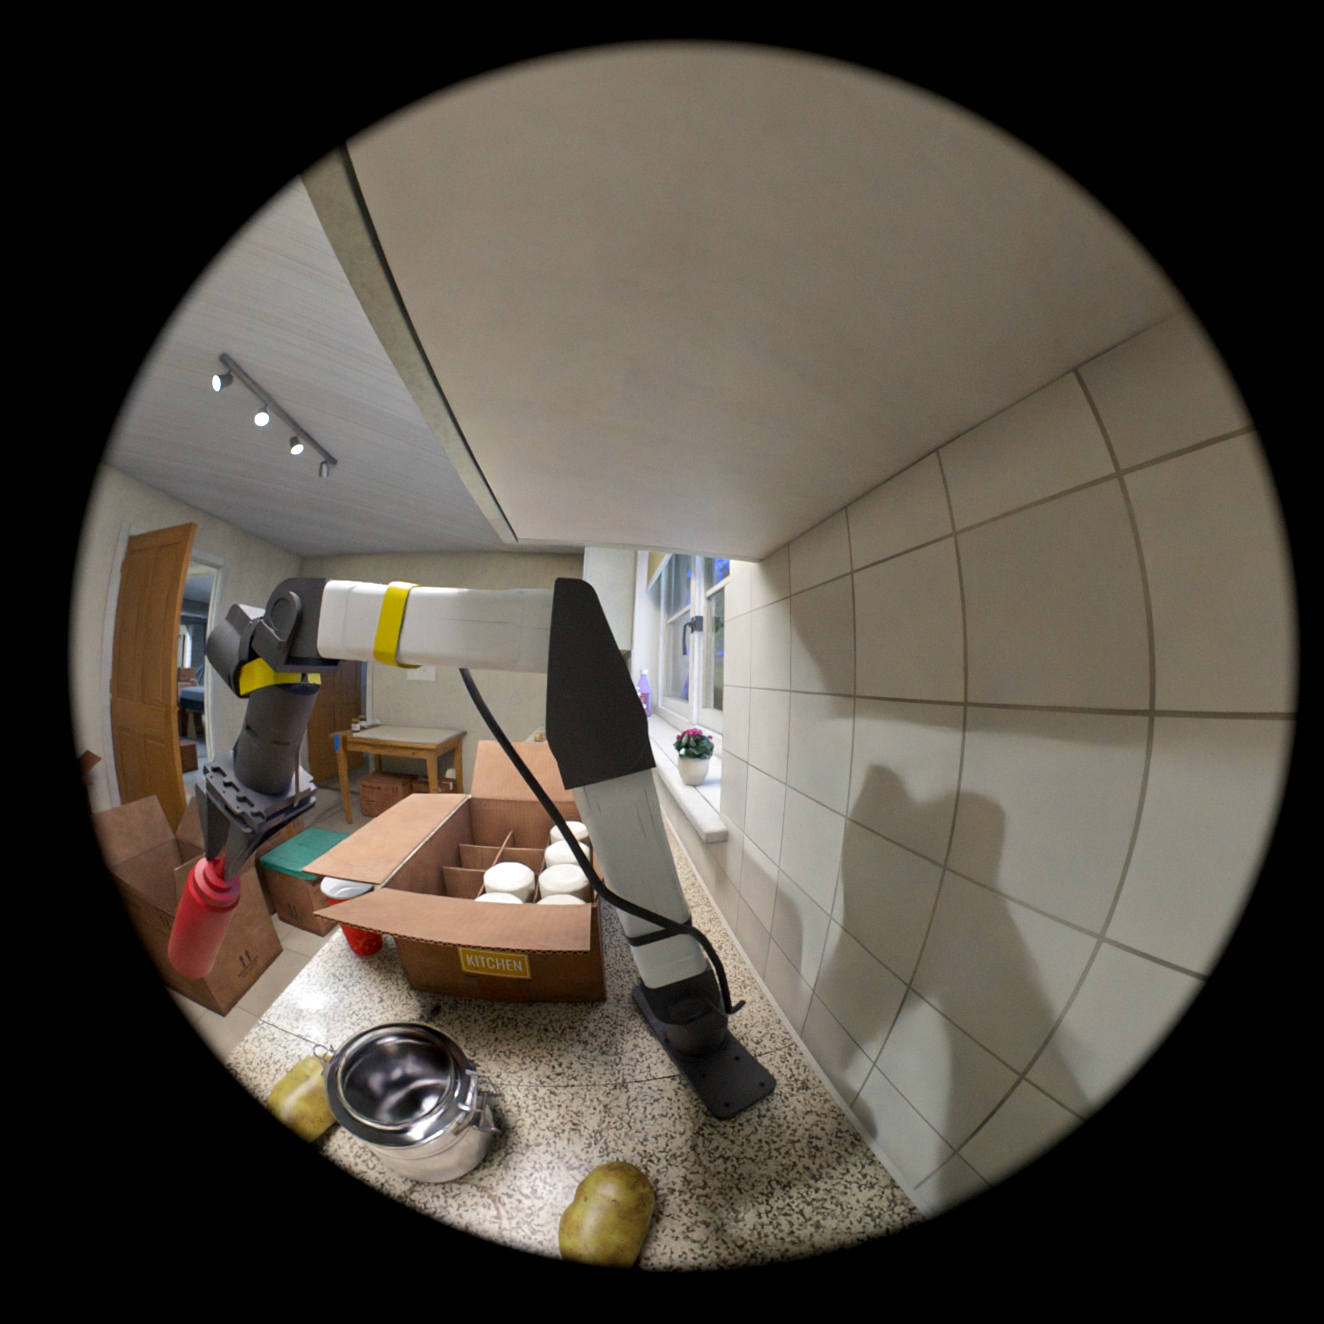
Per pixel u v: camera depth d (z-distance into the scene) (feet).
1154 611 0.209
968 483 0.498
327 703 8.900
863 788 0.779
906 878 0.594
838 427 0.560
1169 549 0.179
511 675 9.601
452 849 1.501
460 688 9.189
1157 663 0.206
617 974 1.149
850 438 0.587
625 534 1.165
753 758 1.412
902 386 0.420
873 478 0.719
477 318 0.307
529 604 0.691
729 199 0.178
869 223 0.177
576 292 0.298
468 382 0.426
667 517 1.029
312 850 3.320
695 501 0.921
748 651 1.513
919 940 0.511
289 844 3.179
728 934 1.454
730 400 0.521
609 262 0.258
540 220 0.189
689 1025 0.672
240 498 3.737
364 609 0.604
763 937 1.156
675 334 0.380
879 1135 0.326
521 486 0.804
